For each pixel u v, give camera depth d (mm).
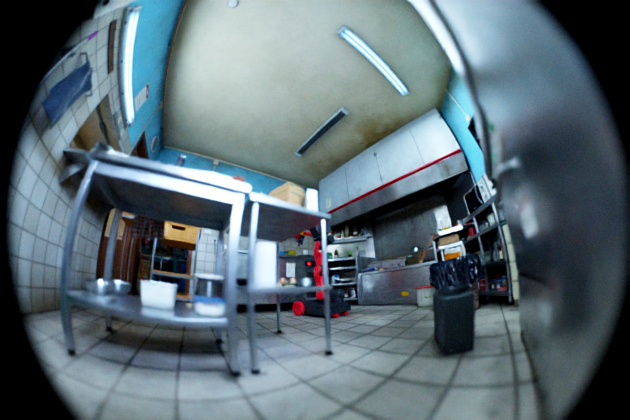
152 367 354
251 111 2130
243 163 3261
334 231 4109
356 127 2568
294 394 444
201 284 753
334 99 2060
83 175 441
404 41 1132
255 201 832
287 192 1128
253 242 778
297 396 432
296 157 3252
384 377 520
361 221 4021
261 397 403
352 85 1833
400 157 2448
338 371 629
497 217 1033
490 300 1169
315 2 779
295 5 800
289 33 1123
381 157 2746
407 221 3235
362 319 1726
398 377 495
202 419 211
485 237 1492
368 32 1104
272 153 3084
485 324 706
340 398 415
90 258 660
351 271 3731
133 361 315
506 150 287
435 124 1987
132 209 747
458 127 1726
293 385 510
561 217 97
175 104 1630
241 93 1806
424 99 1897
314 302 2315
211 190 709
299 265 2841
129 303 441
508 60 69
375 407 337
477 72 179
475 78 208
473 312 558
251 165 3354
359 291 2985
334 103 2126
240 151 2919
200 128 2209
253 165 3362
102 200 789
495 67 109
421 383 407
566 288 77
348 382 523
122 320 653
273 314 2213
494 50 79
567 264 82
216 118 2111
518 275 460
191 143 2462
